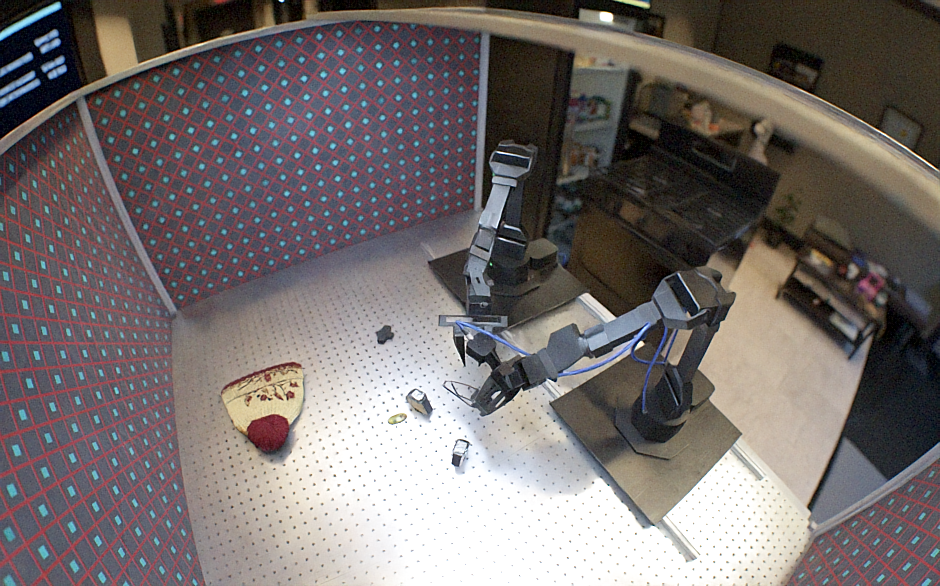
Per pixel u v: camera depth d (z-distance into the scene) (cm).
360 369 101.8
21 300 35.2
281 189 112.9
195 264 110.2
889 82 173.8
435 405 94.7
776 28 242.4
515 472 82.5
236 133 94.2
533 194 213.1
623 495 77.8
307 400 94.0
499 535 72.2
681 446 82.2
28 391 32.3
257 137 98.5
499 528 73.3
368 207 134.7
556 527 73.3
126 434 57.4
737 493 75.4
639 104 301.2
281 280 127.0
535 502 77.4
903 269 222.8
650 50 19.4
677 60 18.2
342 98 105.1
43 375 37.0
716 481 78.3
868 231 246.9
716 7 273.9
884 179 10.8
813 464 164.2
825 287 284.9
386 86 109.6
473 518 74.8
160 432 73.4
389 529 72.4
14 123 82.9
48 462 31.6
